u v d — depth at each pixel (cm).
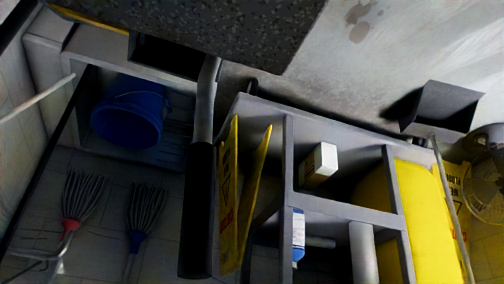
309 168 160.2
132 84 134.7
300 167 171.1
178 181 162.9
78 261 130.5
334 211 124.5
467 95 147.8
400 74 140.7
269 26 20.3
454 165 186.2
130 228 138.2
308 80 146.9
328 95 153.9
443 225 147.3
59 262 123.6
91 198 136.7
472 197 167.3
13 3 92.5
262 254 159.2
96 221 140.4
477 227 184.2
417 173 158.8
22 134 120.5
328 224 144.4
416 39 125.9
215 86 120.2
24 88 112.8
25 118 119.6
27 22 103.1
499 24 118.4
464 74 138.5
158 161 161.1
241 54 22.3
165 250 144.5
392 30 123.4
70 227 129.5
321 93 153.1
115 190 149.8
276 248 163.3
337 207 125.9
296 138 155.5
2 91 99.0
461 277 136.0
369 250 131.2
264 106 138.6
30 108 121.7
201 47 22.0
